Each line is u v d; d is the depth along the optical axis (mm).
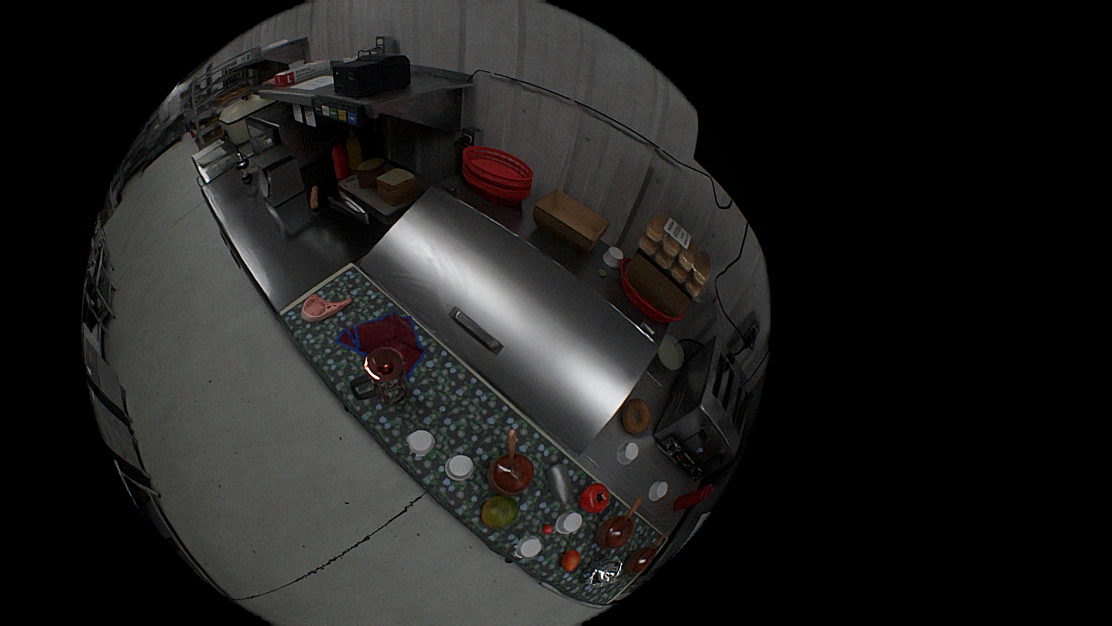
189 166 3676
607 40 373
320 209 1183
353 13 836
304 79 1057
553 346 759
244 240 1108
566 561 498
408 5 679
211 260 2343
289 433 1602
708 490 407
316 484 1455
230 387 1734
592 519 583
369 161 1209
